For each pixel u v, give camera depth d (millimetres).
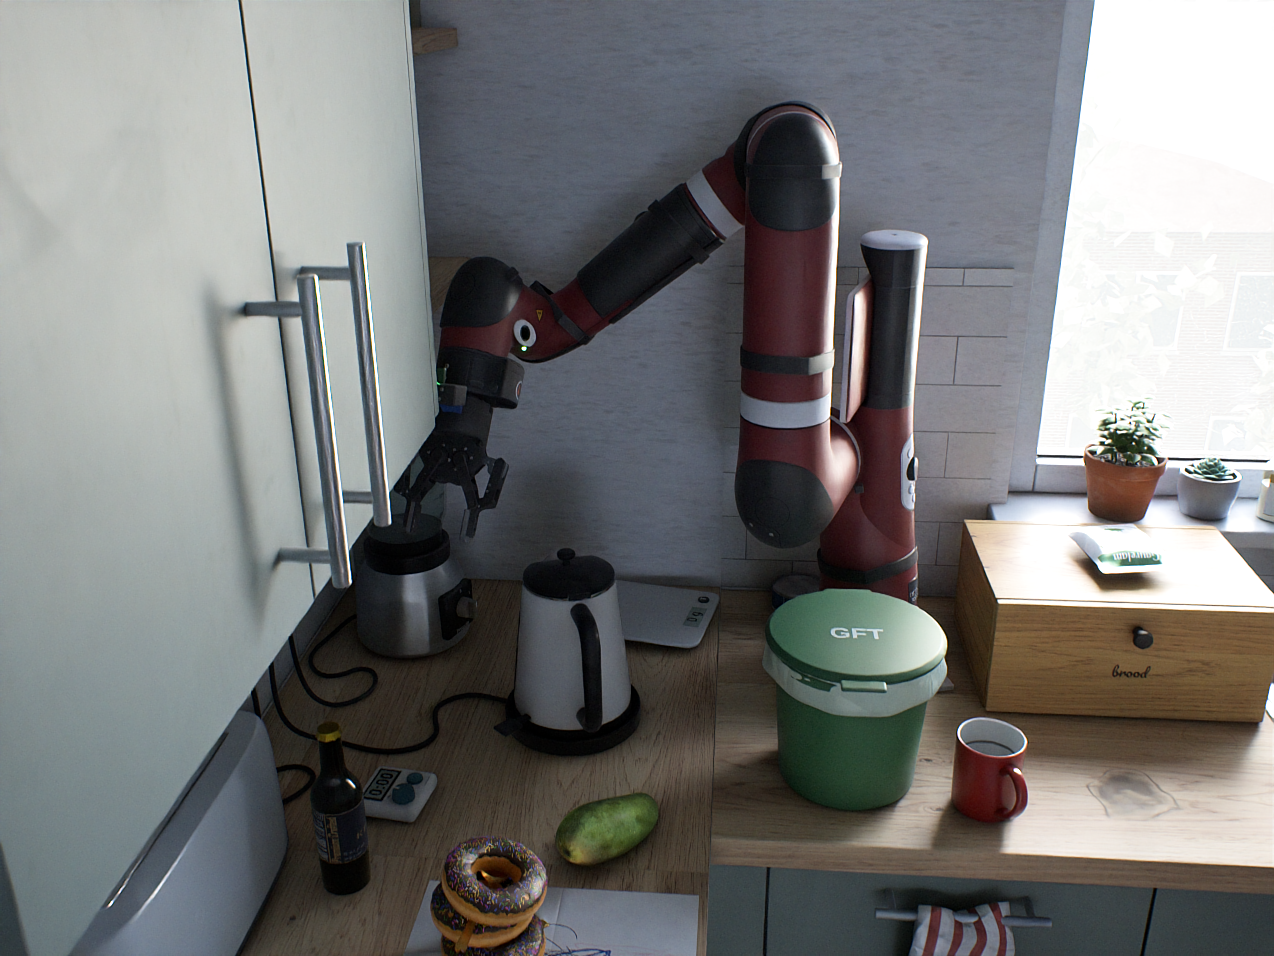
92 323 528
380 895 1291
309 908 1274
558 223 1742
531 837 1376
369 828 1394
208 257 642
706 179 1468
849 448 1521
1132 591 1555
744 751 1525
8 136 464
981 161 1655
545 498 1913
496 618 1852
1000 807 1378
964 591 1749
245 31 683
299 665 1580
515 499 1918
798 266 1311
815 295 1324
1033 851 1344
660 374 1816
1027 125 1632
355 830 1267
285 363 758
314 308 687
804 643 1377
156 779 598
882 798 1409
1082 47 1630
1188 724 1569
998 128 1637
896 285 1472
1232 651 1528
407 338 1036
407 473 1442
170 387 602
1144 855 1336
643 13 1622
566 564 1522
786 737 1429
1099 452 1749
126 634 564
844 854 1362
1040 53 1596
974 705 1616
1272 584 1844
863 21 1601
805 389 1357
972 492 1832
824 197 1294
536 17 1637
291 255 762
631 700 1585
